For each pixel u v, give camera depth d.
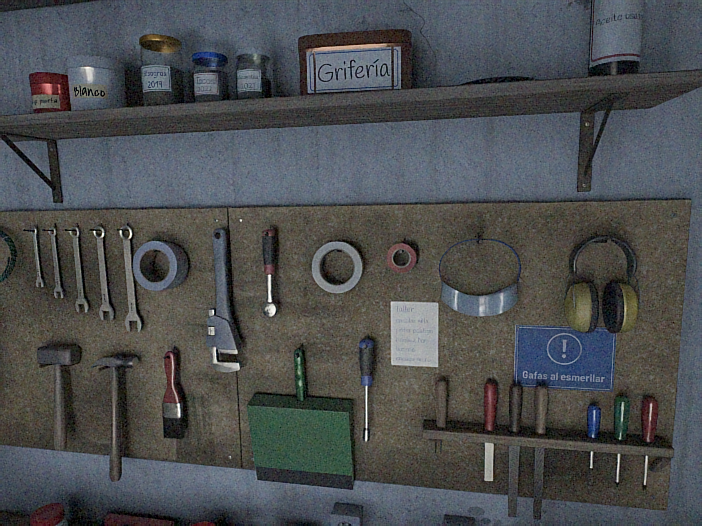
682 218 0.900
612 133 0.924
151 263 1.117
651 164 0.918
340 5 0.990
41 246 1.192
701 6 0.866
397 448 1.079
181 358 1.157
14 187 1.213
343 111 0.868
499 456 1.034
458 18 0.950
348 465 1.073
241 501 1.208
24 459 1.331
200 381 1.156
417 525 1.122
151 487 1.258
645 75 0.716
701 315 0.939
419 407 1.055
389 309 1.037
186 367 1.158
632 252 0.868
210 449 1.177
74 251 1.159
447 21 0.955
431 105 0.828
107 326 1.187
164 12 1.069
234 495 1.210
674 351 0.935
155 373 1.178
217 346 1.073
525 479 1.030
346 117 0.932
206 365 1.146
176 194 1.127
